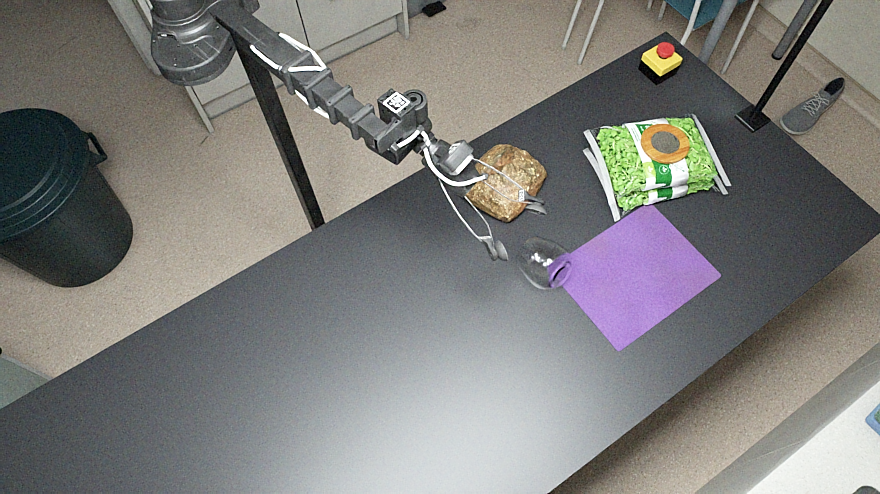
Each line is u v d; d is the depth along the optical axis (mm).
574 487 1772
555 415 1149
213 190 2255
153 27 1042
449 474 1102
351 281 1279
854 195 1367
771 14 2538
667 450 1817
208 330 1232
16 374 1635
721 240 1317
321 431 1138
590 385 1174
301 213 2206
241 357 1205
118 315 2030
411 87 2475
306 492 1089
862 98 2376
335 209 2213
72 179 1749
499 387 1174
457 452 1119
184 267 2110
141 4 1832
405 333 1226
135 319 2023
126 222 2108
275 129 1427
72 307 2044
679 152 1272
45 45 2608
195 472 1106
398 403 1161
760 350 1957
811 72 2497
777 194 1369
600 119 1471
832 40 2366
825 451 940
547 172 1401
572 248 1311
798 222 1336
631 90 1512
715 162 1411
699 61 1555
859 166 2283
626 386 1173
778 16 2517
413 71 2515
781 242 1313
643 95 1504
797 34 2483
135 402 1165
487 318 1239
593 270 1284
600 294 1259
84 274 2014
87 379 1186
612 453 1815
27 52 2590
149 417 1152
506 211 1297
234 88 2275
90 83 2504
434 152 1052
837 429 955
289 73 999
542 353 1204
